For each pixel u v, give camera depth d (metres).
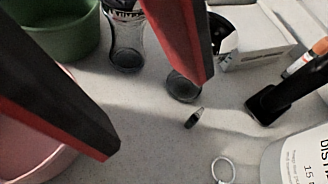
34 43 0.050
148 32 0.280
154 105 0.223
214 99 0.243
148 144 0.199
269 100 0.226
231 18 0.274
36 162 0.168
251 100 0.242
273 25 0.284
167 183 0.184
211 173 0.192
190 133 0.214
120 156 0.188
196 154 0.203
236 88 0.258
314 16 0.275
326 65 0.163
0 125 0.177
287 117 0.250
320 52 0.224
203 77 0.065
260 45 0.255
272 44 0.260
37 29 0.169
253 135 0.227
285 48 0.261
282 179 0.165
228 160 0.203
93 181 0.173
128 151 0.192
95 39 0.231
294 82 0.191
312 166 0.139
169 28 0.057
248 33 0.264
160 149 0.199
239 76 0.270
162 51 0.267
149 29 0.284
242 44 0.250
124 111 0.213
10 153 0.167
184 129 0.215
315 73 0.170
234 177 0.196
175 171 0.191
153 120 0.214
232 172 0.201
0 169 0.160
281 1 0.311
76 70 0.227
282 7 0.311
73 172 0.174
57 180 0.169
